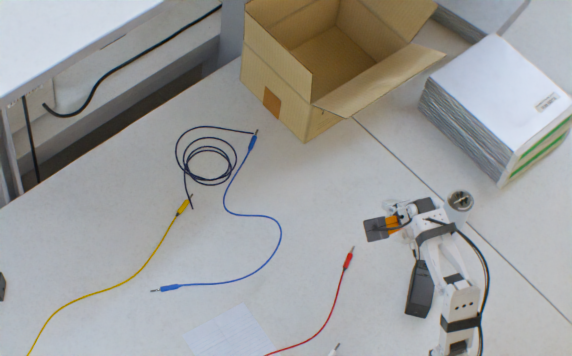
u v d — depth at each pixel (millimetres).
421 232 1562
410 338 1751
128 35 2075
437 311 1778
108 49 2054
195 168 1913
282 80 1877
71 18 1028
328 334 1750
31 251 1814
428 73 2052
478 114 1872
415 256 1679
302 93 1839
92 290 1779
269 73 1902
